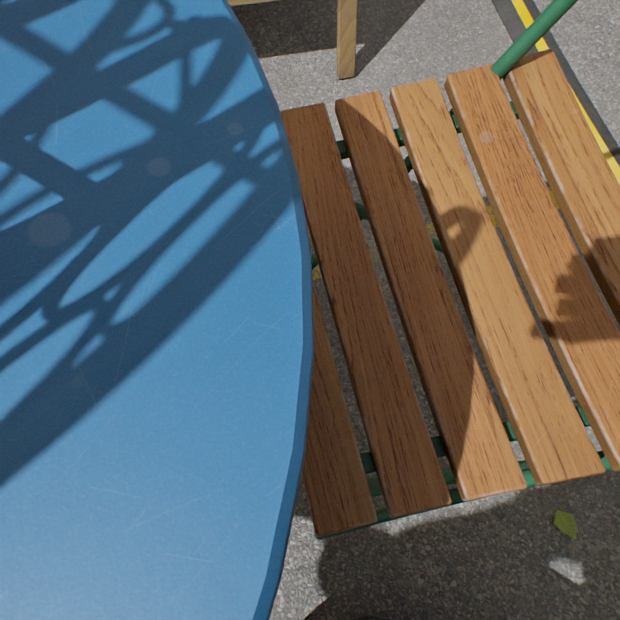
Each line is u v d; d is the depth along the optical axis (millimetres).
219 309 197
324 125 554
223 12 249
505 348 466
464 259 497
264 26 1228
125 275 202
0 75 235
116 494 174
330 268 495
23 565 167
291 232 209
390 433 439
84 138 225
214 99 232
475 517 852
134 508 172
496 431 440
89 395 186
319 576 822
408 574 823
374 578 821
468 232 508
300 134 551
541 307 483
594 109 1131
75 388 187
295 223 210
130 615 162
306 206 520
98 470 177
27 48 240
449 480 574
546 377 456
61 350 192
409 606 809
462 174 531
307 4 1249
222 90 234
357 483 425
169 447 179
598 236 504
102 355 191
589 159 534
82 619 162
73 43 242
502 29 1214
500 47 1198
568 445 436
